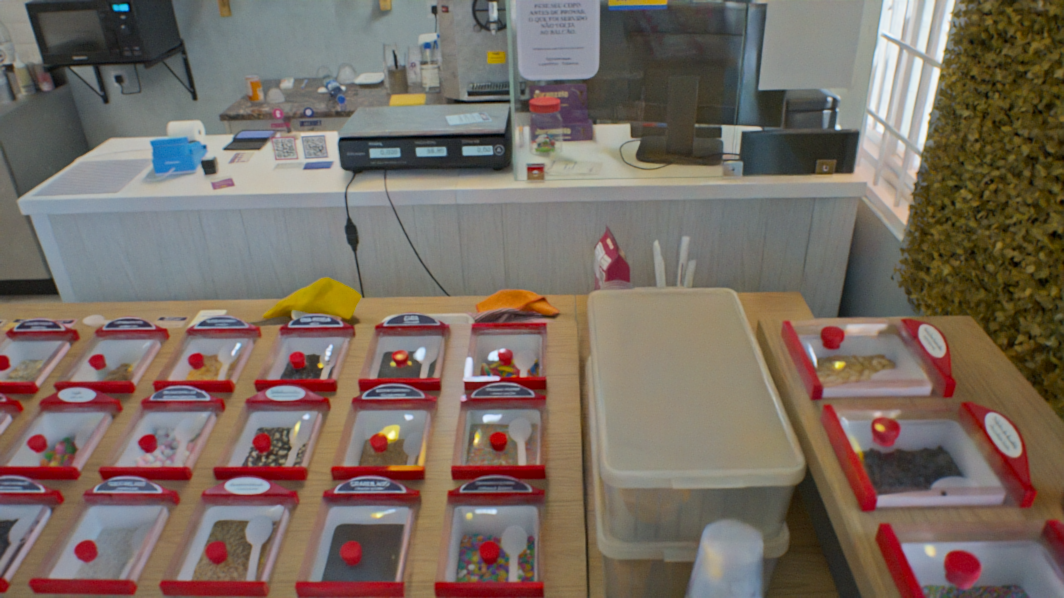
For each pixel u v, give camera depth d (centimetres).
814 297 201.4
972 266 145.3
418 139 190.3
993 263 132.2
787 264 196.8
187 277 202.3
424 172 196.4
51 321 156.5
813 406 93.9
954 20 150.0
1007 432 82.4
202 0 362.6
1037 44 116.4
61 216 194.2
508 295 174.7
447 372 146.1
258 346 154.5
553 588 107.3
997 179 129.9
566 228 193.1
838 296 201.1
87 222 194.9
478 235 194.6
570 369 145.7
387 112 203.6
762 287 200.3
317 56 374.9
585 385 149.7
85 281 203.6
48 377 148.5
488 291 202.6
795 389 97.0
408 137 190.8
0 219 351.7
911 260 162.4
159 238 196.8
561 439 130.8
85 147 396.7
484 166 193.4
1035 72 116.4
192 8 364.5
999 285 129.7
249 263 199.9
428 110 204.0
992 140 136.8
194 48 373.9
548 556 111.7
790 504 120.8
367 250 197.3
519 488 118.1
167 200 189.0
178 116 391.2
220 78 381.1
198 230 195.4
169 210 190.4
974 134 136.0
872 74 194.7
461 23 309.0
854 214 189.5
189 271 201.4
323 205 188.9
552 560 111.1
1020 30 121.9
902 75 199.4
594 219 191.7
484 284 201.5
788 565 110.5
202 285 203.4
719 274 198.6
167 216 193.6
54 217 194.3
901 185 183.6
